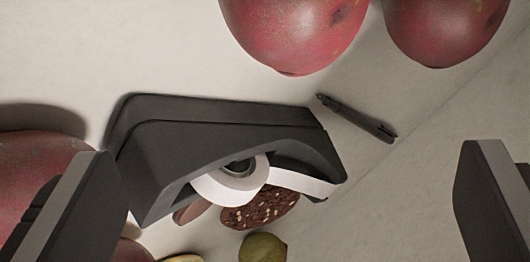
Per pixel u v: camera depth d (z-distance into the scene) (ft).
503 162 0.307
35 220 0.306
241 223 1.599
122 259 1.232
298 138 1.095
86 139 0.980
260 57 0.676
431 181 1.570
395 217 1.679
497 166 0.305
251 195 1.018
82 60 0.806
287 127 1.098
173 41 0.852
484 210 0.302
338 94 1.225
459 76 1.412
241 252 1.746
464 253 1.476
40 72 0.792
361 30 1.041
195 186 1.000
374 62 1.168
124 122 0.911
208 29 0.861
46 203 0.318
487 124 1.425
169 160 0.860
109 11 0.747
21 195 0.735
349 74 1.168
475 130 1.454
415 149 1.620
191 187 1.017
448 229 1.519
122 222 0.391
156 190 0.850
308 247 2.024
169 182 0.840
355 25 0.671
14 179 0.735
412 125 1.572
